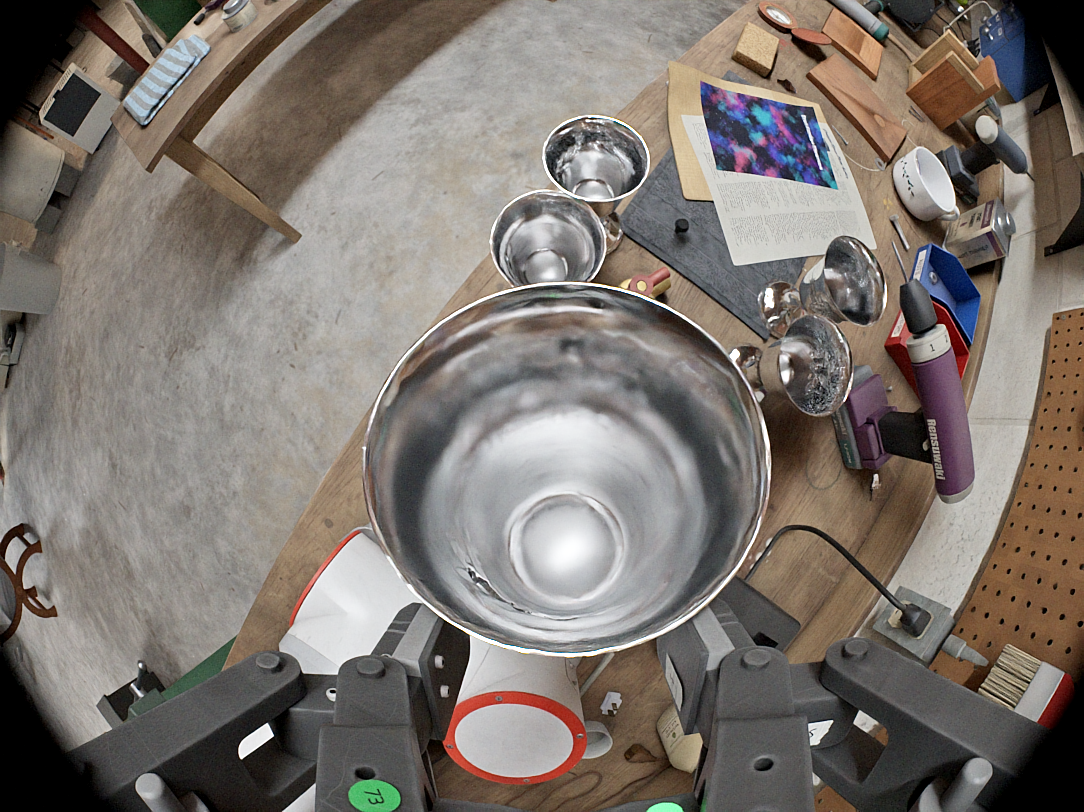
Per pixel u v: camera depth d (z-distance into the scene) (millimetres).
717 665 69
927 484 462
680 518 128
